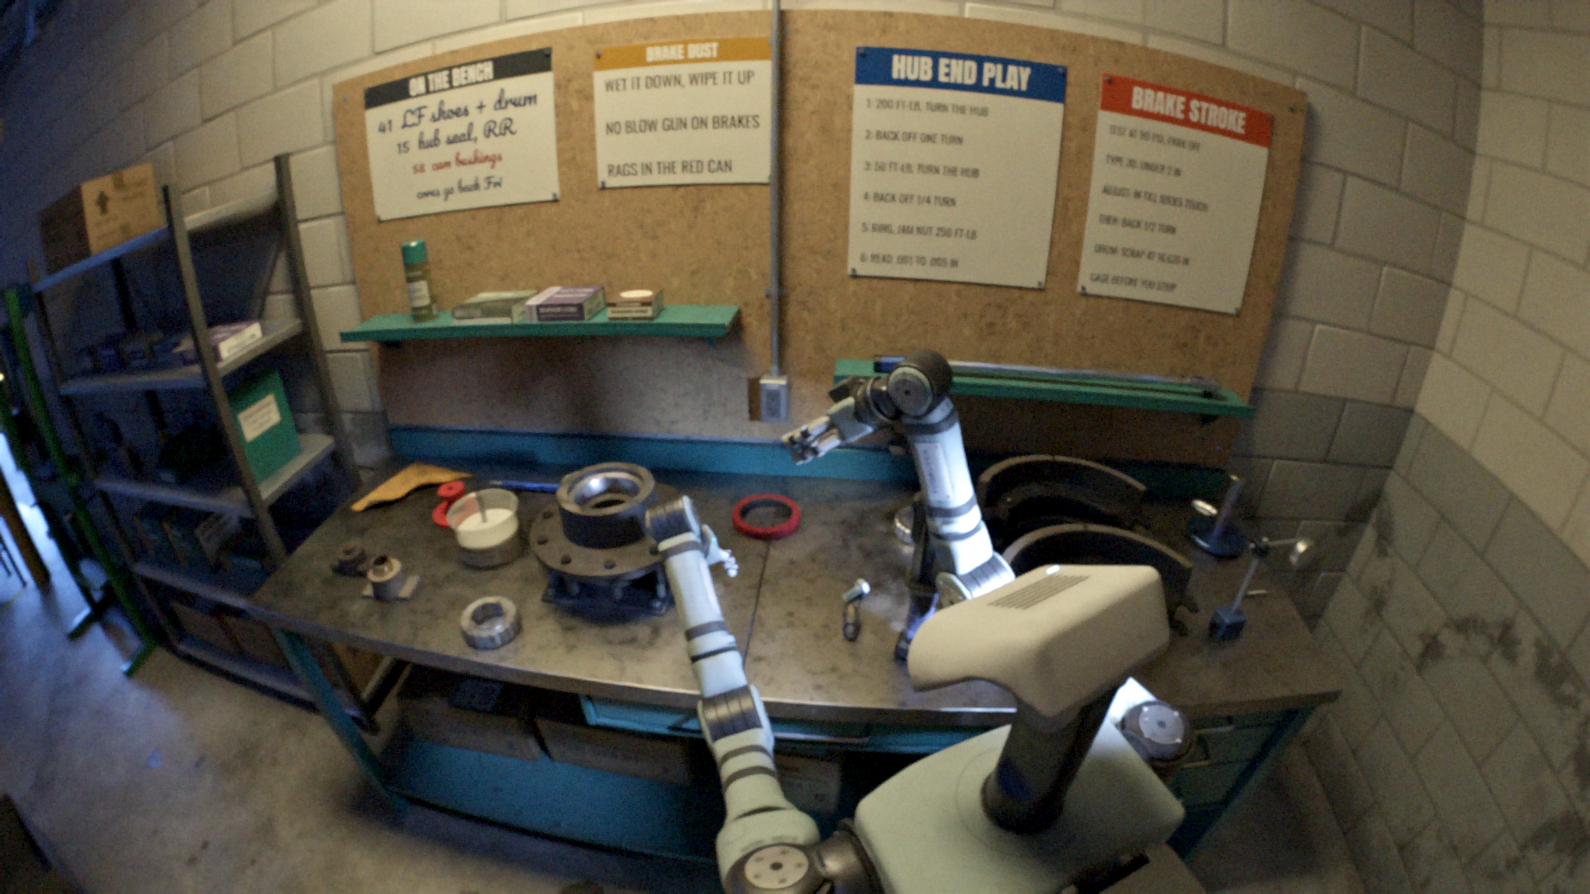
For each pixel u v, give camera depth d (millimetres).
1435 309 1264
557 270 1425
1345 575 1733
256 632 1757
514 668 1059
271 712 1793
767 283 1418
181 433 1509
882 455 1608
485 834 1576
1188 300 1345
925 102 1191
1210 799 1243
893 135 1232
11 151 1072
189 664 1873
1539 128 745
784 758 1471
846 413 845
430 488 1560
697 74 1187
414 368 1577
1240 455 1562
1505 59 780
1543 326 879
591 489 1269
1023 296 1387
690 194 1324
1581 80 539
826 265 1388
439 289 1459
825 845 537
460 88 1197
